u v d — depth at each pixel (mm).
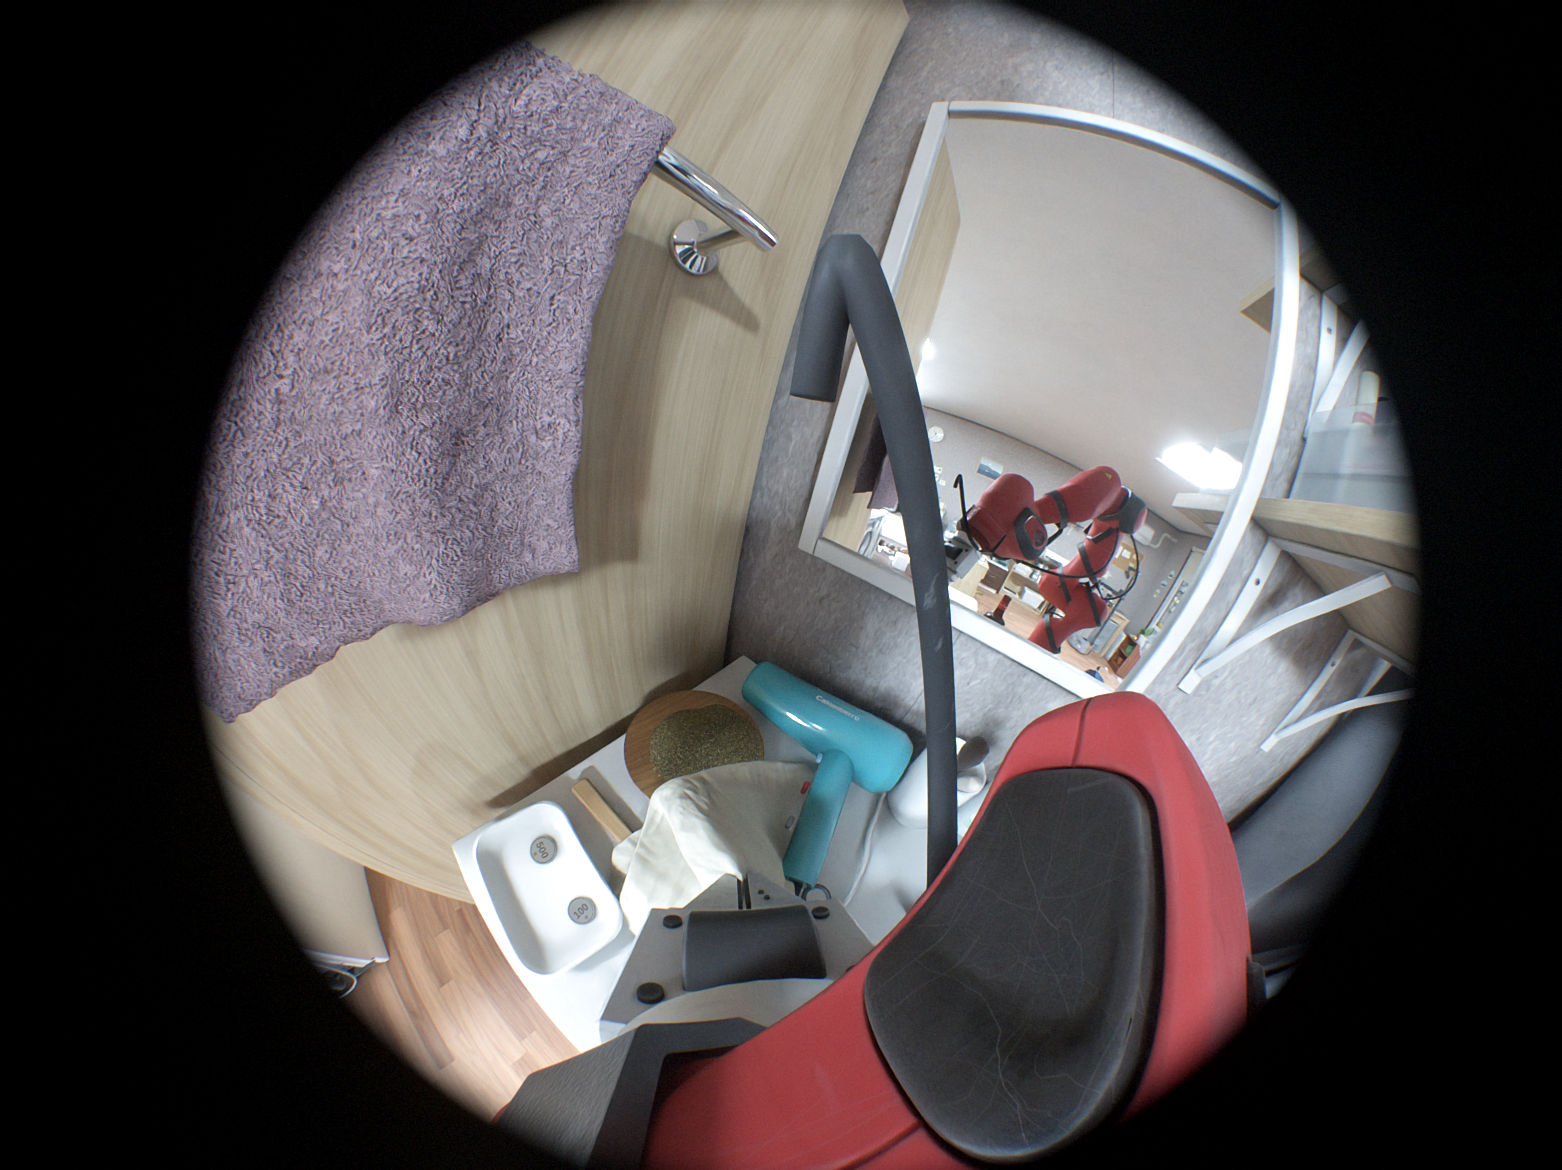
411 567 56
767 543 399
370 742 64
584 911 119
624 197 51
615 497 211
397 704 87
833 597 370
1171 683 171
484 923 246
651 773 242
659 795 197
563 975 70
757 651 475
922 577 52
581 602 222
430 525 59
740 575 444
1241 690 113
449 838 119
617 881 152
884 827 266
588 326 80
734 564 404
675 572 314
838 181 160
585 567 213
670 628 346
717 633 445
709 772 232
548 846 148
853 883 201
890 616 337
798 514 361
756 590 435
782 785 270
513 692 182
